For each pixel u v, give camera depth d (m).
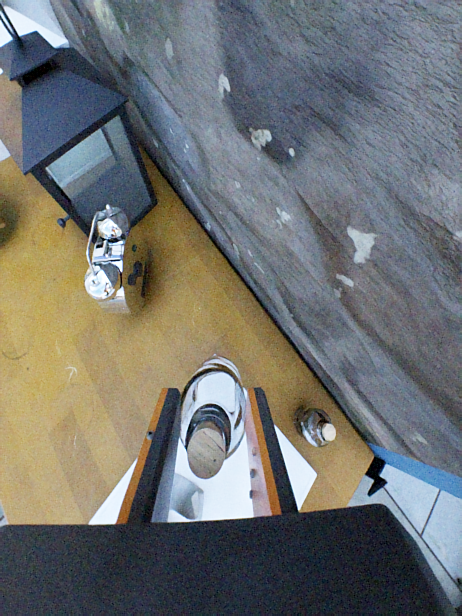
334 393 0.373
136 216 0.457
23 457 0.316
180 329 0.399
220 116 0.232
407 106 0.104
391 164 0.124
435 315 0.149
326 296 0.247
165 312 0.407
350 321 0.234
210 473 0.083
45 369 0.360
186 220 0.476
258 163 0.223
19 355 0.363
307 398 0.374
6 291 0.398
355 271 0.191
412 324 0.169
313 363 0.380
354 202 0.157
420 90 0.097
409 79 0.099
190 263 0.443
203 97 0.238
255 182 0.244
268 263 0.322
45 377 0.355
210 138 0.272
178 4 0.193
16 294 0.398
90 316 0.395
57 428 0.333
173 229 0.466
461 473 0.208
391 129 0.115
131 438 0.337
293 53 0.136
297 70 0.140
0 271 0.410
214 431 0.086
